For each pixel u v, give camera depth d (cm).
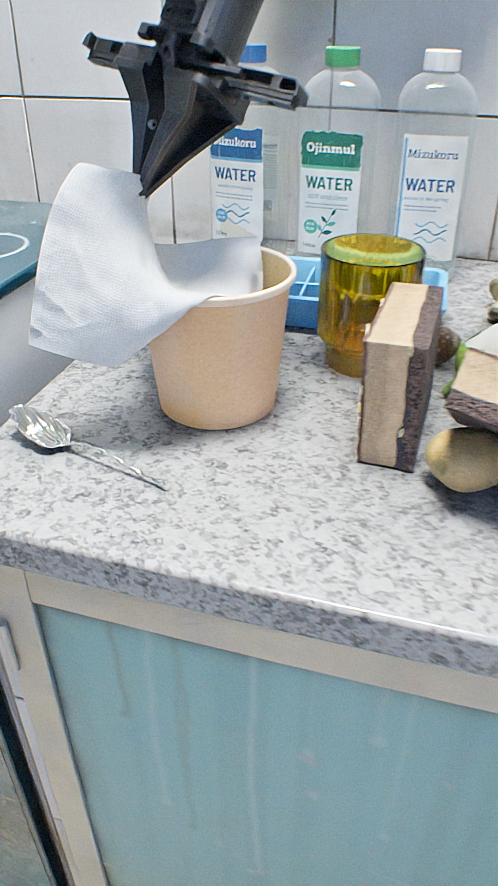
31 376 61.3
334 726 46.3
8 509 44.4
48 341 46.0
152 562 40.4
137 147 45.8
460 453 43.4
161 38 44.8
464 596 38.1
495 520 43.5
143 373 59.6
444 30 71.9
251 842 58.1
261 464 48.5
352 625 37.9
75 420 53.3
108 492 45.9
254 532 42.6
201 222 91.1
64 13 81.9
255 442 50.8
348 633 38.3
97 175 44.2
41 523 43.3
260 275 52.8
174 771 55.4
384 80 76.1
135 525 43.1
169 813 59.5
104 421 53.2
